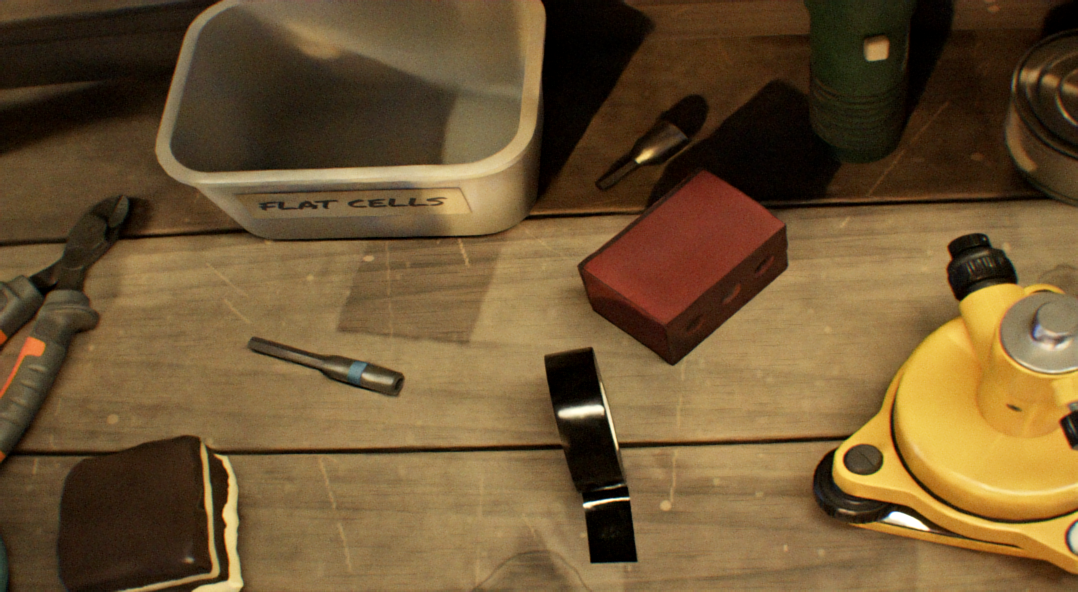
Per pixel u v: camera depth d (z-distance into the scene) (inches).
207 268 29.51
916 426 22.22
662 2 29.49
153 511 24.52
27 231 30.70
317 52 29.92
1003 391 20.72
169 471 24.95
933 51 29.74
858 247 27.66
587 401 23.91
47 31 30.68
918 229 27.67
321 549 26.10
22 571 26.66
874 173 28.44
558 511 25.86
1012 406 20.98
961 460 21.83
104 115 32.02
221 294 29.15
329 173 26.16
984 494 21.57
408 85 30.72
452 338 27.91
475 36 29.18
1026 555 24.02
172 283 29.45
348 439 27.14
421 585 25.50
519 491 26.15
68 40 31.01
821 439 26.06
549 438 26.59
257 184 26.41
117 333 29.04
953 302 26.79
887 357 26.43
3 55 31.52
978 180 28.03
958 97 29.07
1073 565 22.08
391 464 26.77
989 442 21.90
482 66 30.01
